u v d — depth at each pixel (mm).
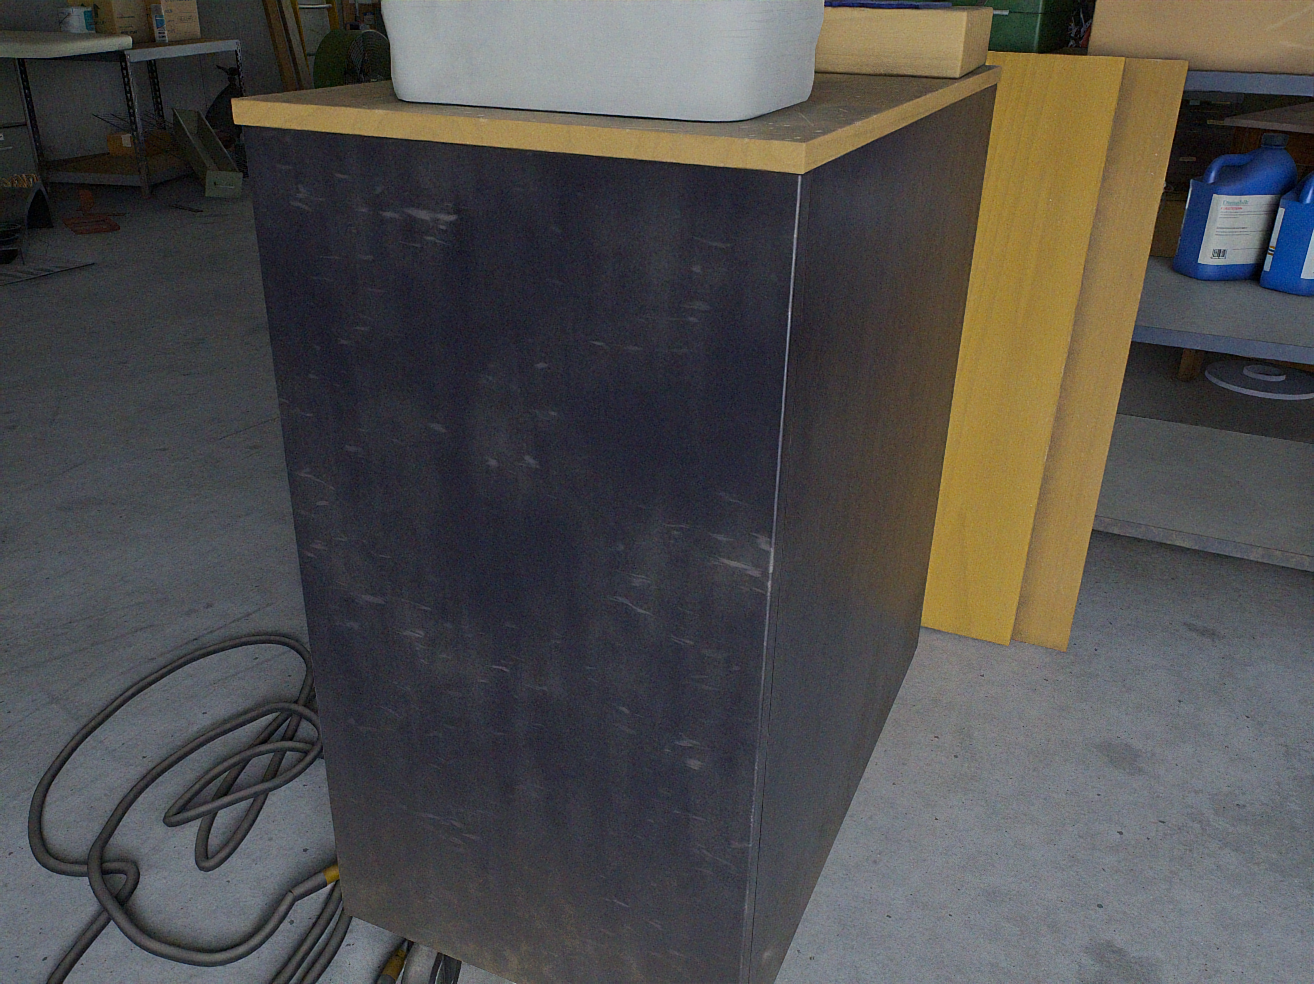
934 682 1972
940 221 1223
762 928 1064
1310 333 2055
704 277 774
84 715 1839
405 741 1094
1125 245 1943
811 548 947
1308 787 1731
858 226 883
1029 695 1941
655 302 797
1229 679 1998
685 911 1020
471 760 1064
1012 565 2050
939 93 1071
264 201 912
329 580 1052
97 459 2792
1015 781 1731
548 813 1047
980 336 2027
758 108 808
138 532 2437
